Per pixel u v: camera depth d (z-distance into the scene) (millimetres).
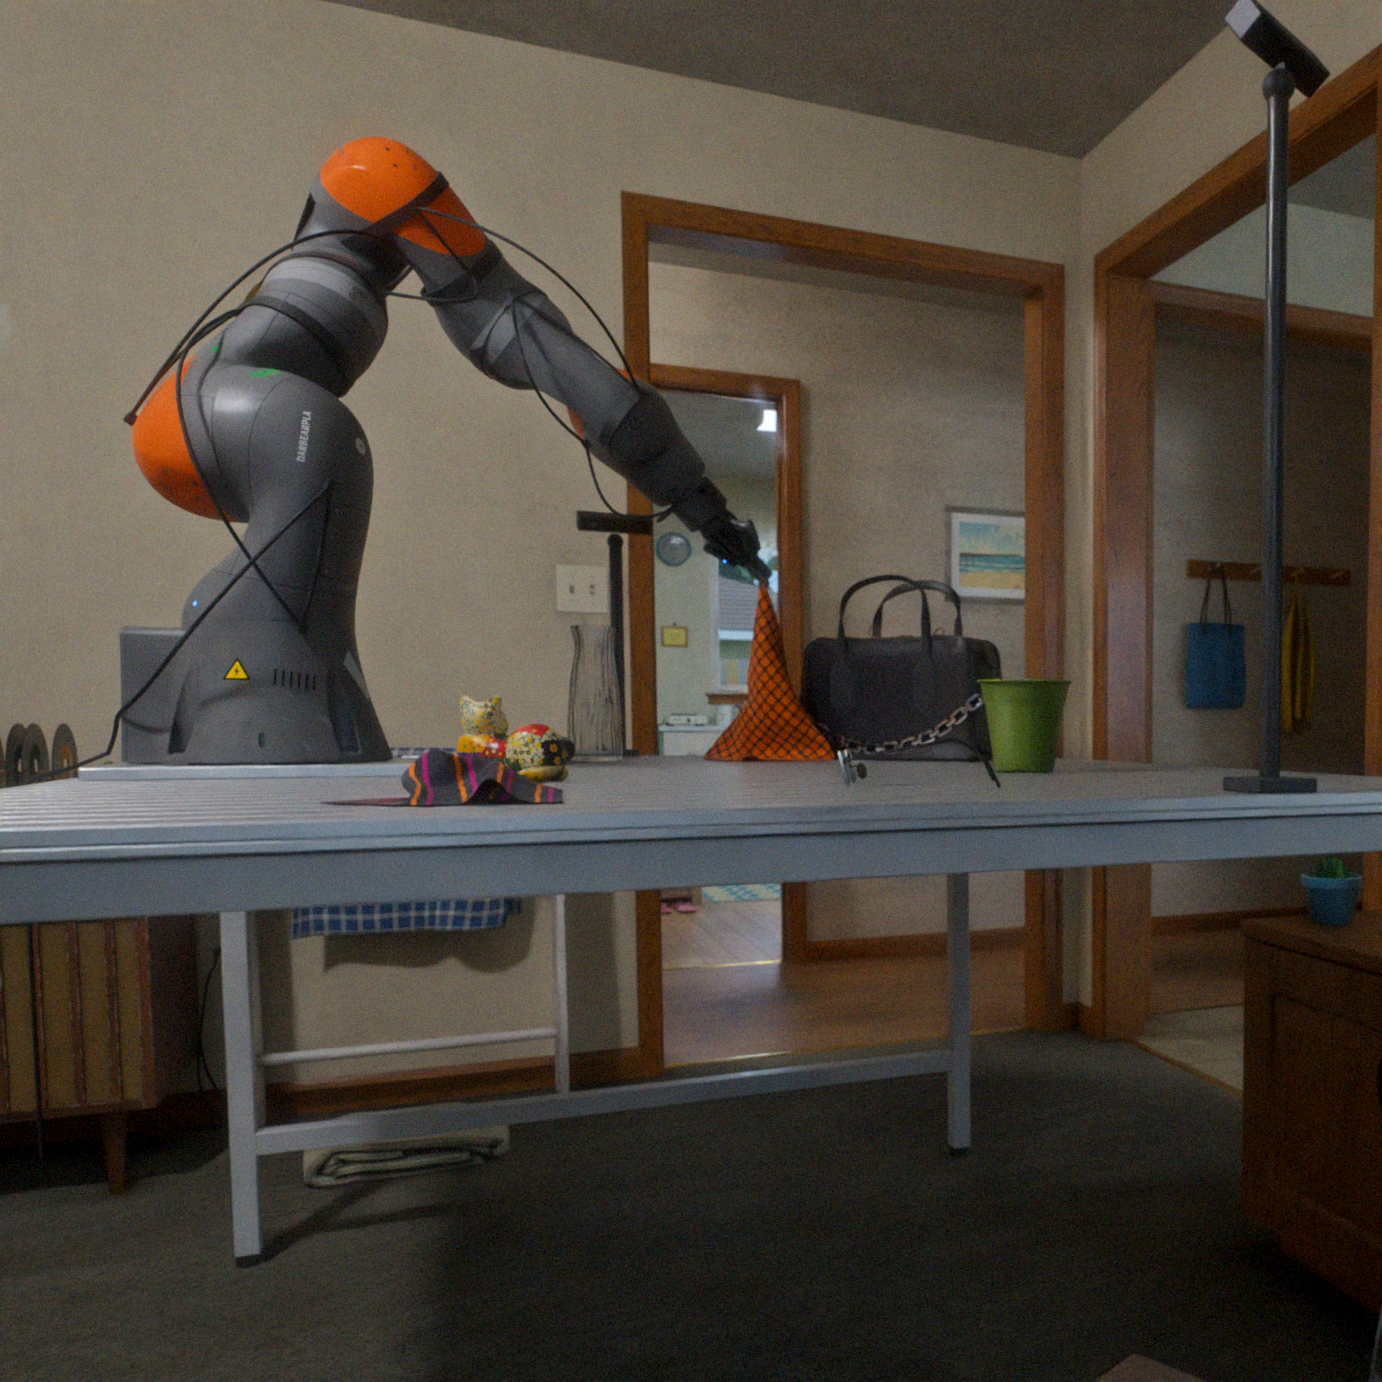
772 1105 2926
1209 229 3088
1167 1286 1988
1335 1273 1985
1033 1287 1984
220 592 1335
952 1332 1837
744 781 1289
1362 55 2429
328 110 2766
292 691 1395
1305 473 5473
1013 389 4884
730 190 3130
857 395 4630
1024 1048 3441
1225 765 5394
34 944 2248
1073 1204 2326
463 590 2936
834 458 4609
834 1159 2564
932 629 4807
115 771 1282
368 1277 2017
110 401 2636
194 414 1365
